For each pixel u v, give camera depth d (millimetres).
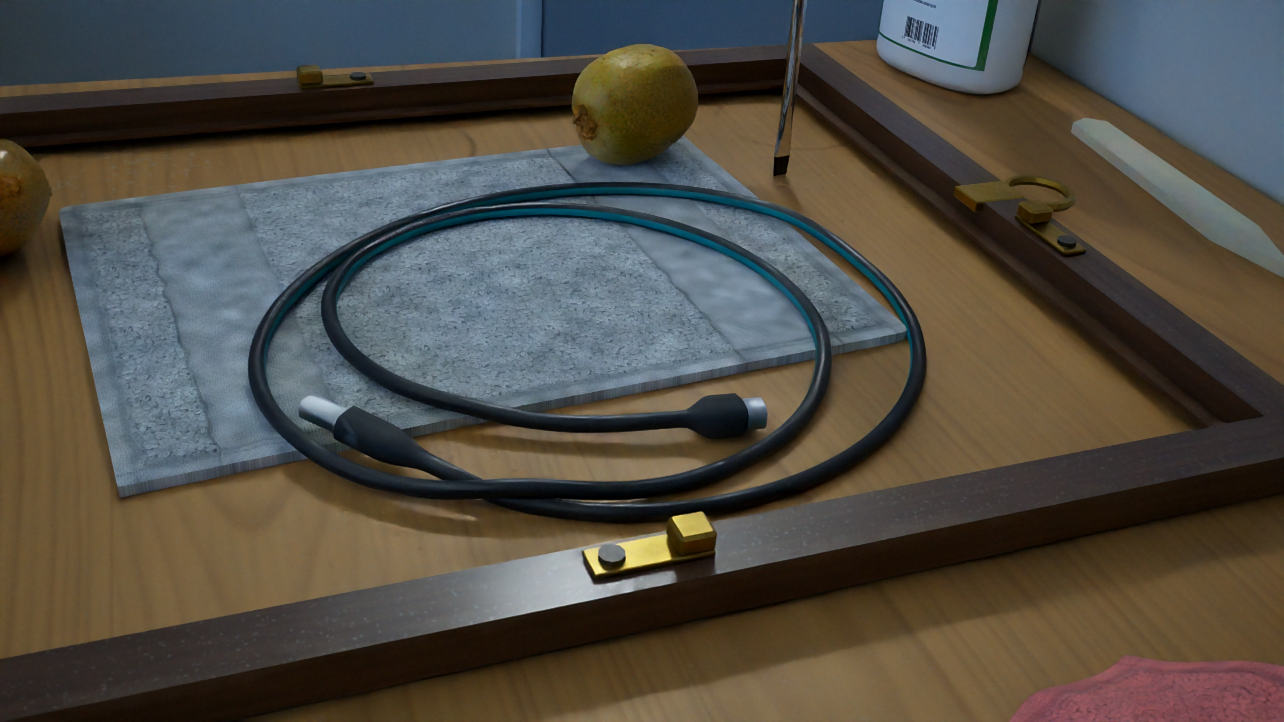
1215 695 295
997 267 517
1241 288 514
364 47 1841
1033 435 419
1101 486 368
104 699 282
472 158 565
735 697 317
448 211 512
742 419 400
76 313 447
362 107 594
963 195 531
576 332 449
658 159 576
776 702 317
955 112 657
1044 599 353
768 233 521
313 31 1807
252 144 574
